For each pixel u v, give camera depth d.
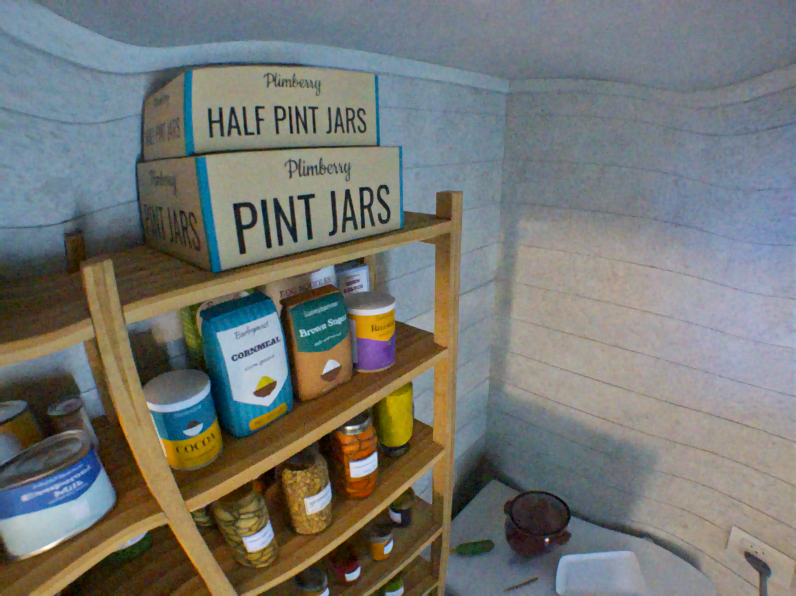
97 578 0.616
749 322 1.028
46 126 0.501
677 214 1.138
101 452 0.551
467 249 1.423
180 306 0.449
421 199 1.183
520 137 1.408
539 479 1.745
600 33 0.585
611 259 1.320
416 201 1.168
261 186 0.512
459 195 0.798
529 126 1.376
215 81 0.455
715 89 0.931
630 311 1.320
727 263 1.047
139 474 0.526
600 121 1.217
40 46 0.484
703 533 1.269
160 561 0.629
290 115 0.538
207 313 0.579
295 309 0.671
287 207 0.546
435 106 1.140
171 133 0.487
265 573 0.654
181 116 0.452
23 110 0.490
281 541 0.735
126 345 0.411
